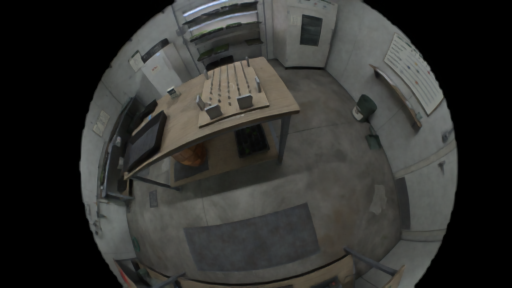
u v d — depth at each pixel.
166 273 0.783
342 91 1.599
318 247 0.958
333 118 1.403
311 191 1.144
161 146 0.466
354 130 1.341
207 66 1.557
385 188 1.072
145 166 0.456
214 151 1.102
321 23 0.703
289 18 0.689
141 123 0.575
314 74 1.754
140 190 1.212
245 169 1.242
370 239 0.900
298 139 1.320
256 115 0.473
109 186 0.692
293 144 1.303
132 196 1.179
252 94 0.496
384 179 1.110
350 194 1.103
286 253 0.963
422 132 0.426
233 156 1.075
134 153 0.479
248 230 1.052
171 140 0.470
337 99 1.525
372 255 0.812
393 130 0.943
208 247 0.992
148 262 0.783
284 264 0.923
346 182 1.146
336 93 1.574
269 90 0.522
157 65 0.772
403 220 0.806
